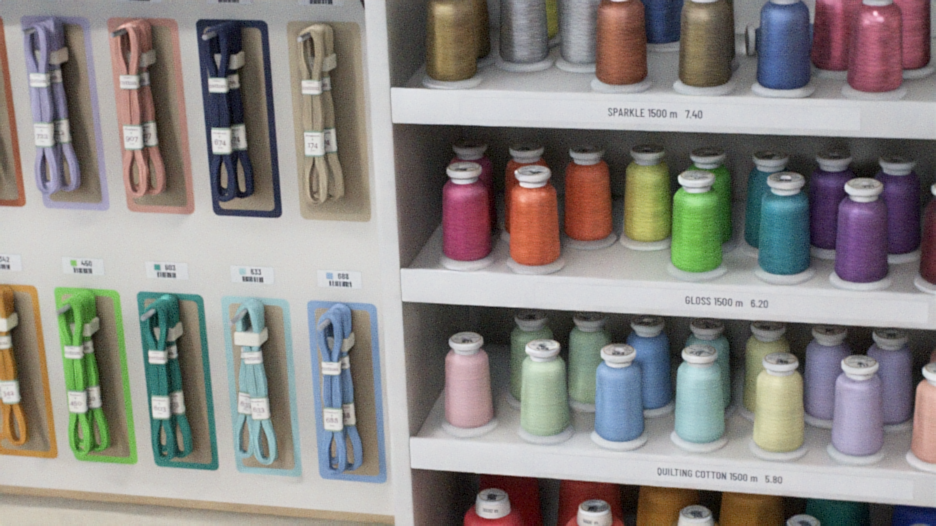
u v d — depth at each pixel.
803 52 1.331
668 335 1.622
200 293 1.698
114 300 1.721
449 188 1.429
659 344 1.495
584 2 1.409
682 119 1.338
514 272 1.432
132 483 1.787
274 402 1.720
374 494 1.730
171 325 1.688
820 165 1.429
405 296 1.438
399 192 1.419
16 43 1.653
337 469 1.672
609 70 1.363
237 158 1.611
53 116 1.635
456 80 1.393
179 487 1.777
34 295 1.739
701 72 1.347
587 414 1.521
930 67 1.383
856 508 1.540
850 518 1.540
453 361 1.478
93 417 1.737
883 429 1.468
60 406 1.775
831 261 1.427
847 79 1.335
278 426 1.728
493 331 1.659
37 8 1.636
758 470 1.420
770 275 1.392
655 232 1.460
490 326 1.658
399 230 1.424
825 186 1.419
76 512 1.840
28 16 1.641
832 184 1.416
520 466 1.466
